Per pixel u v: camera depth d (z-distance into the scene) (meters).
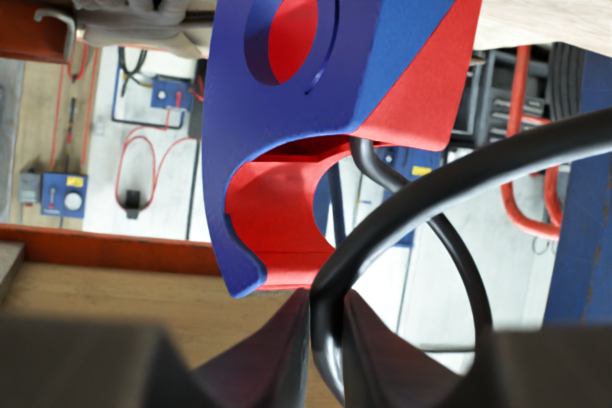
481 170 0.103
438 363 0.085
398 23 0.154
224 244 0.195
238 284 0.189
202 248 0.871
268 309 0.755
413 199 0.108
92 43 0.679
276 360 0.087
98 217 4.181
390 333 0.101
